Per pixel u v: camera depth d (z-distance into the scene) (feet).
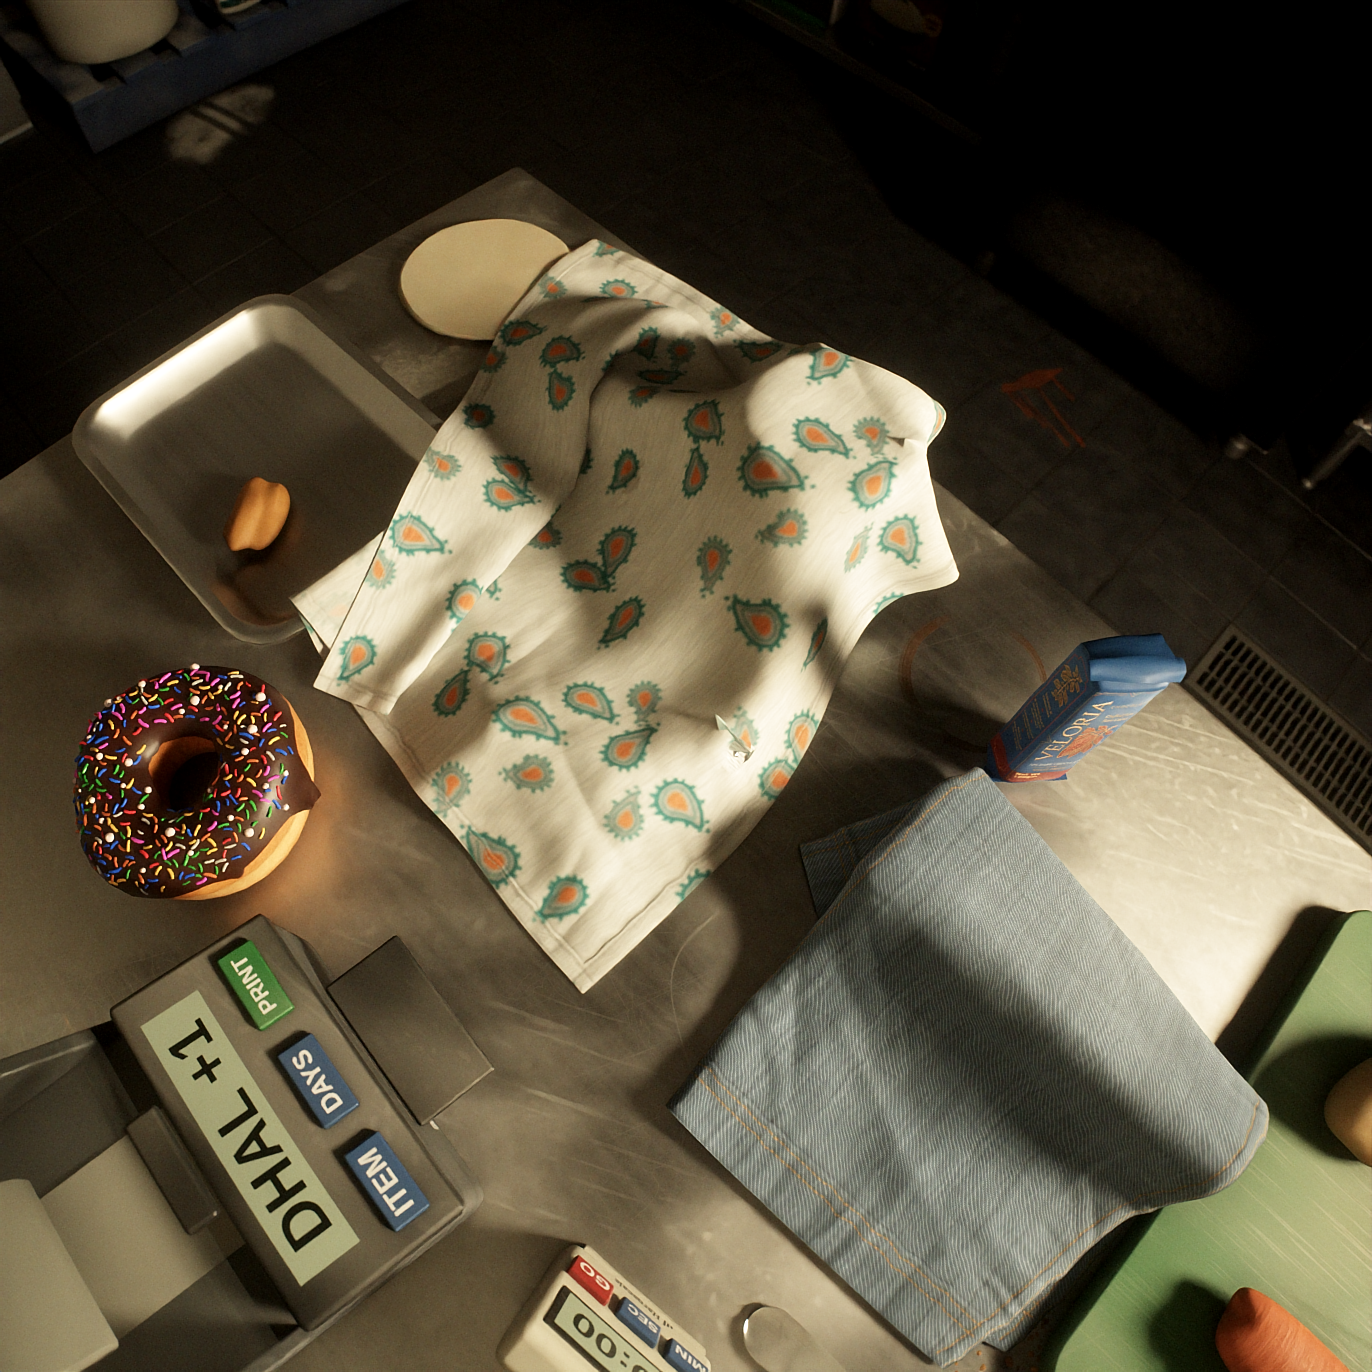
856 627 1.452
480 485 1.507
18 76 6.597
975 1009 1.153
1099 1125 1.104
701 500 1.389
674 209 6.073
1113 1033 1.104
